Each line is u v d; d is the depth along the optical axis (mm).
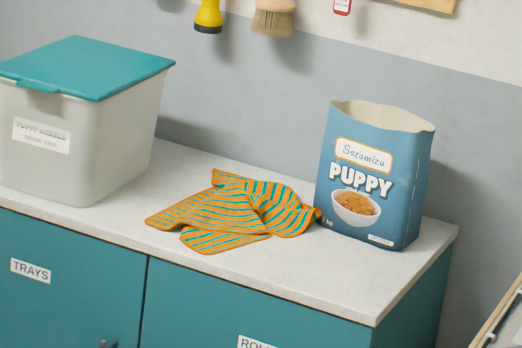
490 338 2015
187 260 2107
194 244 2143
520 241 2366
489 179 2362
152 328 2167
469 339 2445
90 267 2187
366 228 2242
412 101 2383
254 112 2507
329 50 2422
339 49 2414
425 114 2380
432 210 2416
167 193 2330
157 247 2123
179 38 2532
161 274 2137
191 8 2508
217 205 2265
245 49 2485
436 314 2406
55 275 2217
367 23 2383
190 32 2521
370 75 2403
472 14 2306
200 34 2514
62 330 2237
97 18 2590
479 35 2310
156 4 2535
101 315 2200
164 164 2456
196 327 2135
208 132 2554
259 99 2497
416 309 2252
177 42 2536
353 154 2228
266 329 2087
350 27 2397
